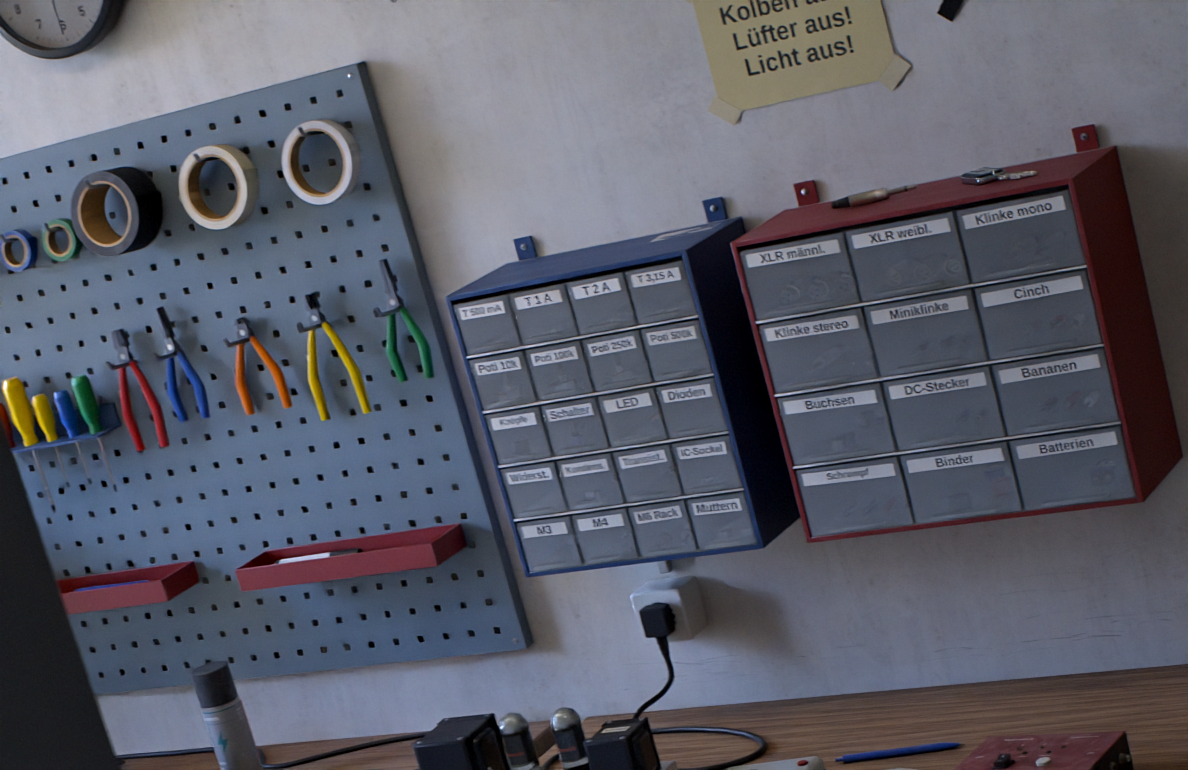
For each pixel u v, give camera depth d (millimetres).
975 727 2913
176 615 3621
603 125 3022
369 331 3274
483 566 3328
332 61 3171
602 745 2887
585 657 3331
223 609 3574
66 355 3537
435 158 3153
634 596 3199
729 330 2932
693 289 2878
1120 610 2934
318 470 3400
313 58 3183
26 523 935
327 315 3296
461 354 3065
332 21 3149
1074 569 2943
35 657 934
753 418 2964
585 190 3068
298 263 3287
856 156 2880
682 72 2945
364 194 3198
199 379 3417
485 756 2985
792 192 2936
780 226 2842
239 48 3230
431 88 3117
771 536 2980
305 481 3417
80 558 3669
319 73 3171
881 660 3116
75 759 947
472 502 3298
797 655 3172
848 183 2898
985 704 2972
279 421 3428
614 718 3312
